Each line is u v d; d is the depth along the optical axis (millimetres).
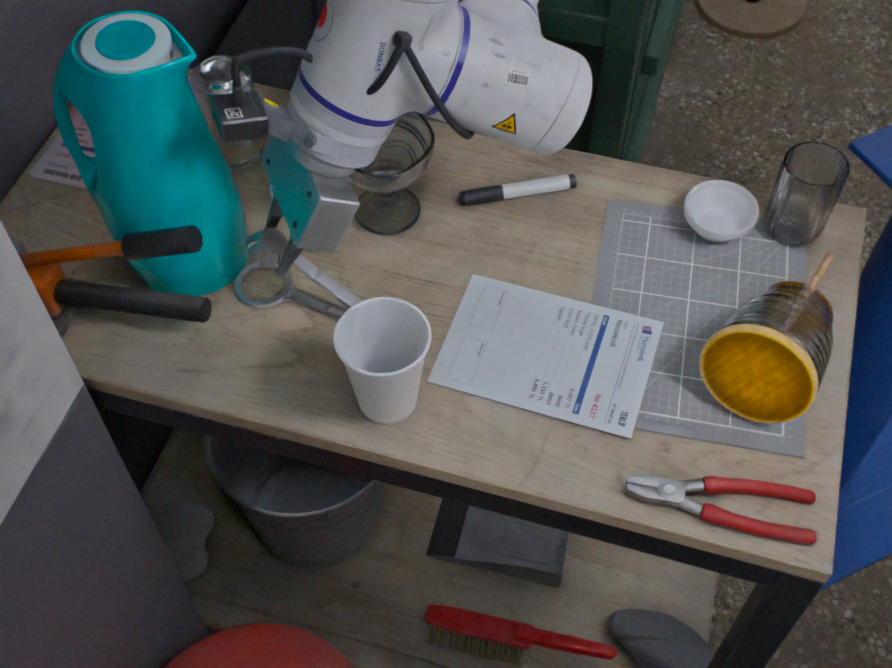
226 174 1071
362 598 1656
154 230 995
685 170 2473
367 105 931
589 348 1095
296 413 1054
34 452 1002
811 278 1055
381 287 1147
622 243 1181
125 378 1078
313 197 981
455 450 1030
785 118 2572
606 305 1130
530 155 1264
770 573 992
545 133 981
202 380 1077
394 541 1712
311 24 1589
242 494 1668
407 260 1170
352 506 1514
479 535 1714
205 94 1156
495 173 1247
